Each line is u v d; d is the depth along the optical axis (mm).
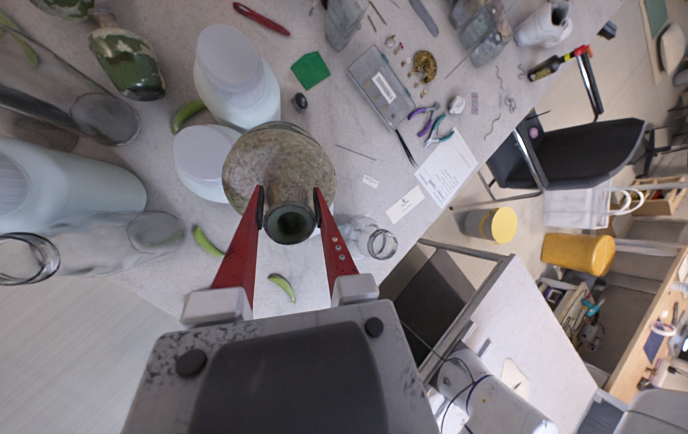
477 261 1819
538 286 2179
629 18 2261
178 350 54
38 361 914
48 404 939
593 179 887
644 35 2406
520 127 866
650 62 2518
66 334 936
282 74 474
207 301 71
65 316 929
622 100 2383
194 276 454
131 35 332
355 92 537
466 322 843
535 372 1062
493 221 1484
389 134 584
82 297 943
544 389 1110
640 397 124
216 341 57
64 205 257
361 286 88
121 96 384
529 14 725
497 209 1494
